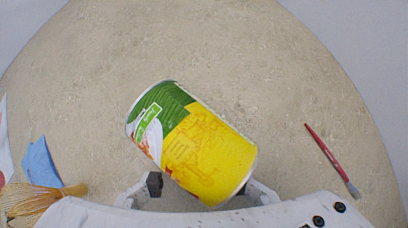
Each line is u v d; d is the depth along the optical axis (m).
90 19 0.216
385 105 0.135
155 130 0.094
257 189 0.090
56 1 0.217
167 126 0.093
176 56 0.188
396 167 0.139
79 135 0.166
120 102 0.175
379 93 0.139
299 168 0.158
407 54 0.074
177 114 0.097
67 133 0.166
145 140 0.097
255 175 0.158
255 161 0.095
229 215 0.062
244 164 0.091
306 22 0.200
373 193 0.142
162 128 0.093
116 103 0.175
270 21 0.205
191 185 0.093
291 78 0.183
